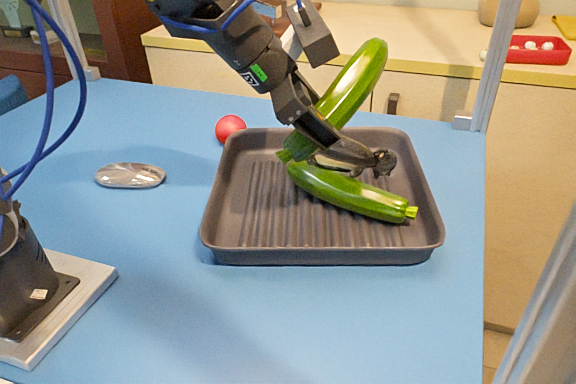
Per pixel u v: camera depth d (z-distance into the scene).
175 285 0.518
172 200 0.654
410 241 0.570
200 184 0.687
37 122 0.873
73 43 1.003
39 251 0.461
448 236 0.578
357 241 0.572
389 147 0.748
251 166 0.724
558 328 0.166
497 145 0.949
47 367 0.434
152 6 0.420
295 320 0.474
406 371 0.423
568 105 0.857
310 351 0.443
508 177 0.983
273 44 0.444
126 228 0.604
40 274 0.461
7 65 1.394
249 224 0.596
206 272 0.534
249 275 0.529
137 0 1.235
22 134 0.833
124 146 0.788
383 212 0.571
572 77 0.824
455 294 0.499
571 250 0.166
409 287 0.509
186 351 0.445
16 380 0.423
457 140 0.784
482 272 0.526
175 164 0.736
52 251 0.547
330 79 0.988
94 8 1.166
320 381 0.416
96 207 0.643
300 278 0.523
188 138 0.808
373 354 0.439
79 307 0.477
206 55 1.057
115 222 0.615
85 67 1.045
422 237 0.574
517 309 1.192
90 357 0.442
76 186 0.688
